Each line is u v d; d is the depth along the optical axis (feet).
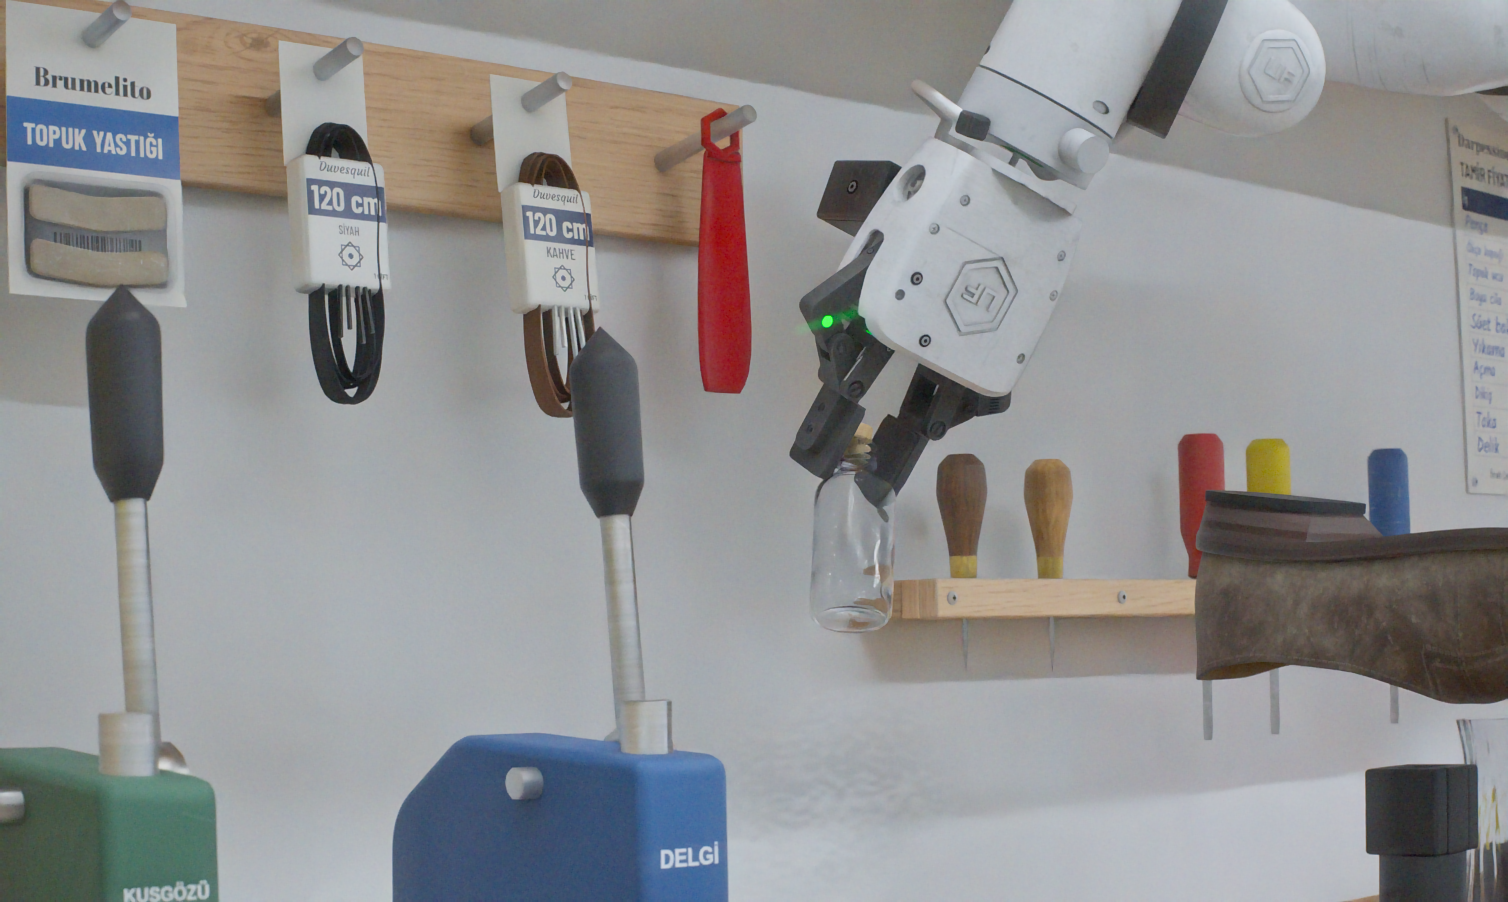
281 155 3.687
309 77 3.566
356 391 3.511
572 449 4.118
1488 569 3.317
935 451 4.724
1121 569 5.088
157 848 2.334
